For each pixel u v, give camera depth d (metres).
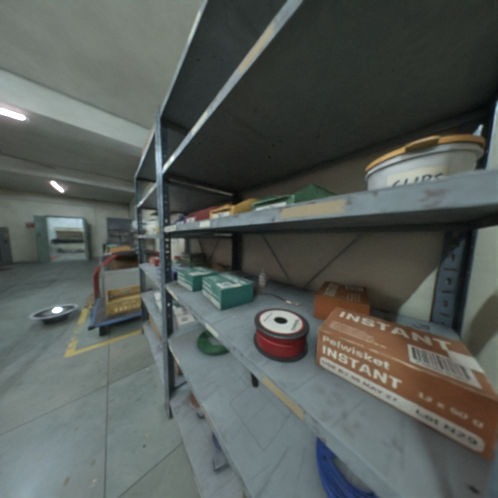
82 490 0.531
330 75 0.262
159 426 0.713
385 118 0.353
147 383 0.921
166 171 0.653
